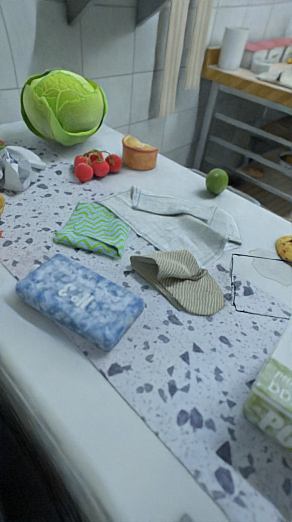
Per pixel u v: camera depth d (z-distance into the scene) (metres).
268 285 0.525
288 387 0.311
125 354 0.402
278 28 1.855
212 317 0.461
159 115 1.432
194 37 1.332
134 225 0.597
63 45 1.024
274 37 1.874
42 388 0.362
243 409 0.354
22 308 0.439
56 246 0.536
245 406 0.349
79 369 0.383
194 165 1.869
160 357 0.404
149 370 0.390
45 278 0.439
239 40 1.419
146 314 0.451
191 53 1.367
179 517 0.293
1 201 0.558
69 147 0.820
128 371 0.386
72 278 0.444
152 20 1.214
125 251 0.546
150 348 0.412
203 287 0.485
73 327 0.400
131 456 0.323
